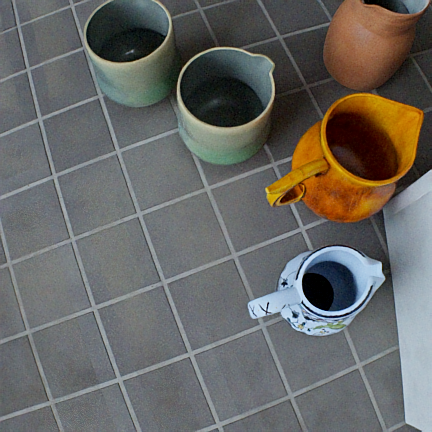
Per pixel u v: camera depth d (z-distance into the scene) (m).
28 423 0.589
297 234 0.666
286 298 0.498
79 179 0.686
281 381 0.611
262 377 0.612
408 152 0.512
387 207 0.651
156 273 0.649
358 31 0.607
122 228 0.666
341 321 0.496
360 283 0.521
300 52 0.749
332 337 0.627
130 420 0.594
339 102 0.513
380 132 0.598
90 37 0.621
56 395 0.601
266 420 0.596
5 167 0.690
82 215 0.671
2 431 0.585
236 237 0.664
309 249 0.662
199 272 0.650
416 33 0.767
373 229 0.669
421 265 0.547
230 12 0.770
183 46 0.750
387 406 0.600
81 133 0.706
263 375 0.613
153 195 0.680
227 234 0.667
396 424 0.594
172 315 0.634
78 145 0.700
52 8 0.774
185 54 0.745
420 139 0.709
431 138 0.710
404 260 0.600
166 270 0.651
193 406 0.601
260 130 0.591
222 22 0.764
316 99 0.725
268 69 0.590
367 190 0.517
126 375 0.612
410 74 0.742
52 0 0.780
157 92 0.663
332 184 0.536
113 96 0.666
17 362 0.612
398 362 0.617
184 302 0.639
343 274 0.626
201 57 0.589
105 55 0.706
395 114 0.532
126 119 0.712
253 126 0.561
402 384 0.609
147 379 0.610
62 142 0.702
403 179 0.690
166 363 0.618
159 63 0.604
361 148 0.656
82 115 0.714
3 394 0.599
